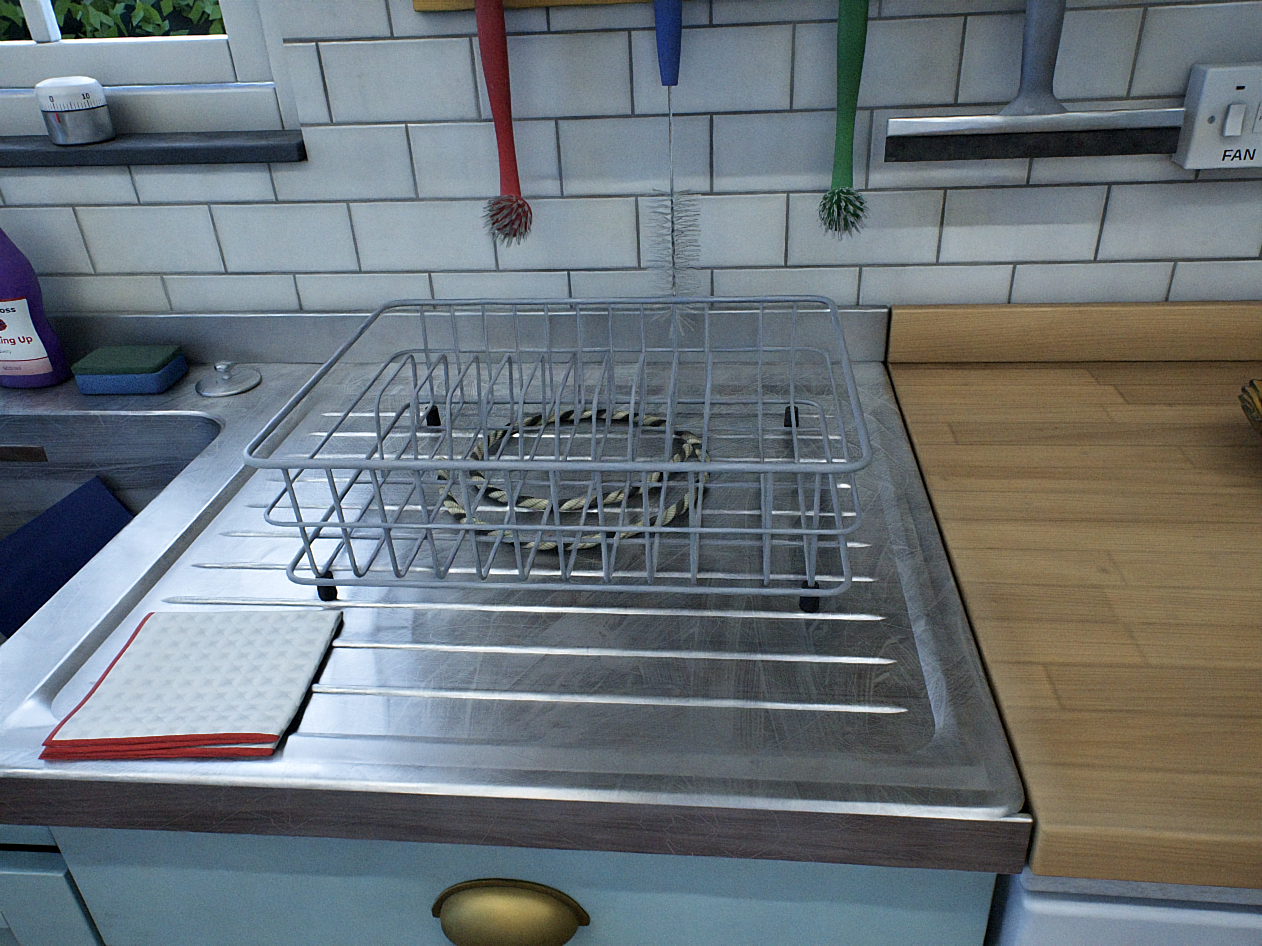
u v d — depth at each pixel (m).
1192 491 0.778
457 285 1.052
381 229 1.029
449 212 1.013
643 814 0.534
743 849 0.540
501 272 1.039
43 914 0.676
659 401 0.929
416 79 0.951
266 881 0.636
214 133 1.051
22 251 1.083
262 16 1.003
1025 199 0.950
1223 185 0.927
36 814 0.584
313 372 1.078
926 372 1.003
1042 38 0.824
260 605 0.712
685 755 0.556
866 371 1.013
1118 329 0.984
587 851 0.592
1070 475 0.808
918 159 0.879
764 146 0.949
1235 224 0.944
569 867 0.601
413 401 0.785
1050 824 0.504
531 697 0.611
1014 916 0.569
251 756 0.571
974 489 0.796
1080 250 0.969
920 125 0.864
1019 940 0.563
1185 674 0.596
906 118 0.863
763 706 0.595
